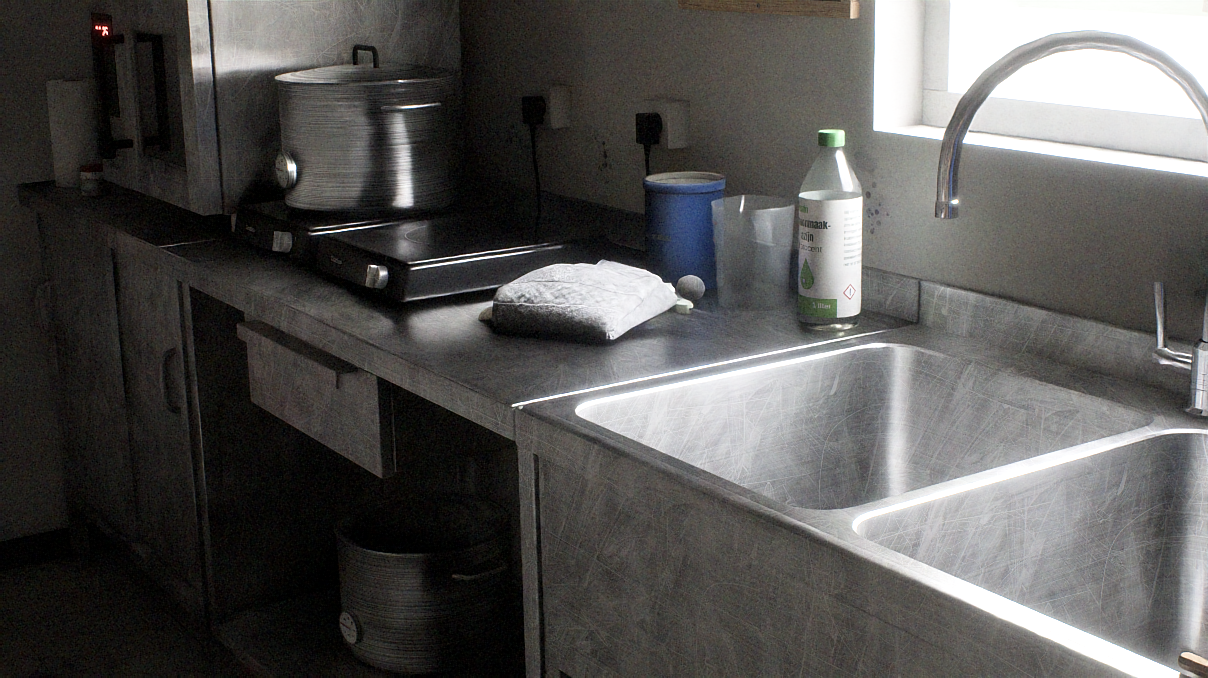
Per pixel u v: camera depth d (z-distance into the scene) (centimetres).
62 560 392.2
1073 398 192.7
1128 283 196.3
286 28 296.1
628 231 280.6
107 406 345.6
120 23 317.2
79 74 374.9
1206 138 194.7
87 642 346.7
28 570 386.3
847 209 217.0
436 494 304.3
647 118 261.8
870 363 215.8
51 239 362.9
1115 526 175.2
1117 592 177.1
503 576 288.7
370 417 227.2
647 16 269.4
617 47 277.9
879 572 142.2
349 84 270.7
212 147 292.8
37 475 387.3
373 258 248.2
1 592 373.7
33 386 382.8
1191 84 174.2
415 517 289.8
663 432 199.1
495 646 288.4
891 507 156.8
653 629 175.0
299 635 300.1
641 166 277.3
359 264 251.8
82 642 346.8
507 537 290.0
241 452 308.8
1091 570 174.1
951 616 135.5
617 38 277.5
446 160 282.0
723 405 203.6
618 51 277.8
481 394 198.1
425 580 278.4
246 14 291.5
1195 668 120.1
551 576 191.6
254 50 293.6
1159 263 192.1
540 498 194.3
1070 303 204.3
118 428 341.2
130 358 334.2
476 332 225.7
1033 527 168.0
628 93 277.2
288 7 295.5
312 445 316.7
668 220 245.0
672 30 264.3
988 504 163.8
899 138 225.0
